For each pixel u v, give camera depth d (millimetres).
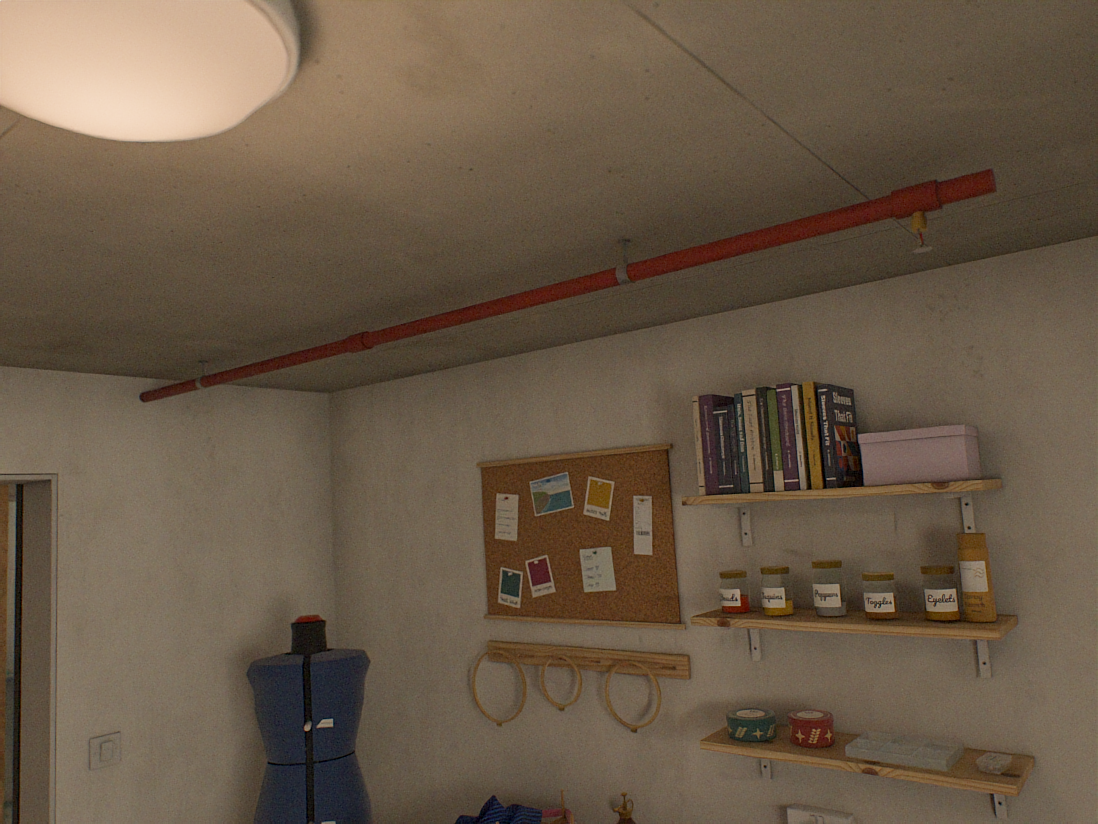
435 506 2764
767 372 2063
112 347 2139
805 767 1955
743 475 1889
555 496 2439
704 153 1140
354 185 1180
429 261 1560
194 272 1544
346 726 2355
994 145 1171
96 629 2408
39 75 682
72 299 1676
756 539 2059
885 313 1894
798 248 1616
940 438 1646
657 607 2210
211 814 2613
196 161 1072
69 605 2358
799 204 1367
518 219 1360
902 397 1862
